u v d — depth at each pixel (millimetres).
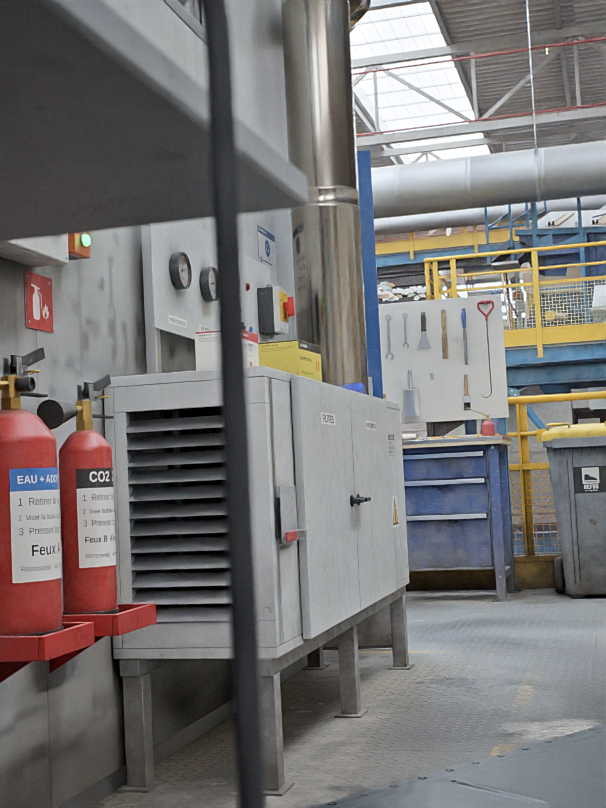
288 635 2657
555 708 3320
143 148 332
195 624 2617
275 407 2673
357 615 3419
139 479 2677
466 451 6207
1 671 2080
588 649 4359
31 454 2038
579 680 3737
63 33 246
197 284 3232
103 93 284
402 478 4196
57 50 255
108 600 2335
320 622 2849
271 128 4283
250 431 2606
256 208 412
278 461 2668
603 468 5973
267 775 2569
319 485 2926
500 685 3715
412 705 3461
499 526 6111
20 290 2365
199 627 2614
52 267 2509
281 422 2713
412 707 3432
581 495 6008
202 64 3567
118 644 2664
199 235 3275
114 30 259
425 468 6261
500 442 6085
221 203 229
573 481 6013
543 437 6060
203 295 3260
